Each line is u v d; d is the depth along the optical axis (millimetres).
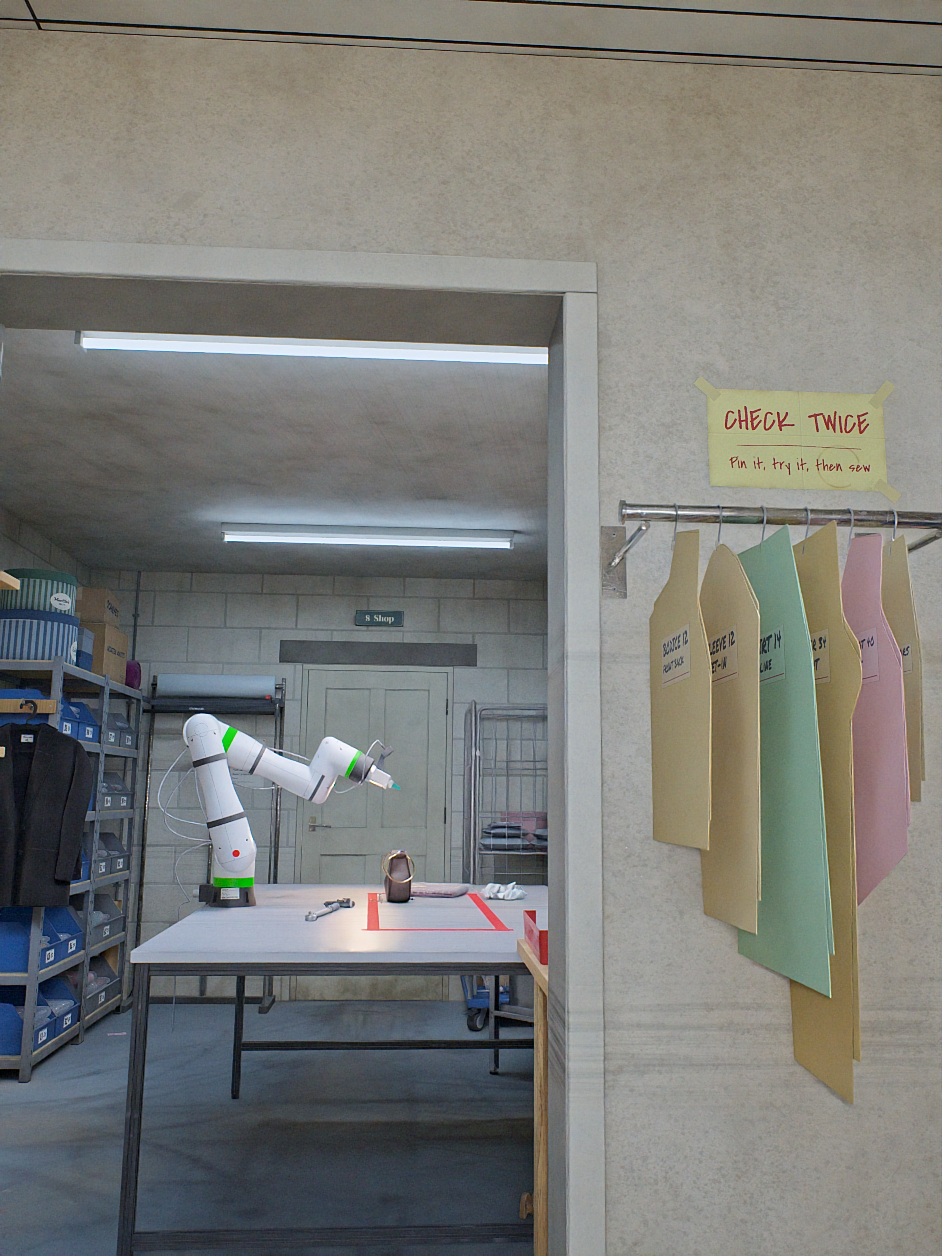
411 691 6406
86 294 1725
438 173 1734
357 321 1810
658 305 1715
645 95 1781
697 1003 1528
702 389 1691
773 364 1708
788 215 1757
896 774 1262
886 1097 1520
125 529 5406
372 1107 4001
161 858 6139
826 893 1167
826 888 1168
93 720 5185
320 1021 5512
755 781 1230
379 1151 3506
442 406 3647
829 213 1762
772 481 1671
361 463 4284
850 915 1242
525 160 1747
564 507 1647
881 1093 1520
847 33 1720
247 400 3615
